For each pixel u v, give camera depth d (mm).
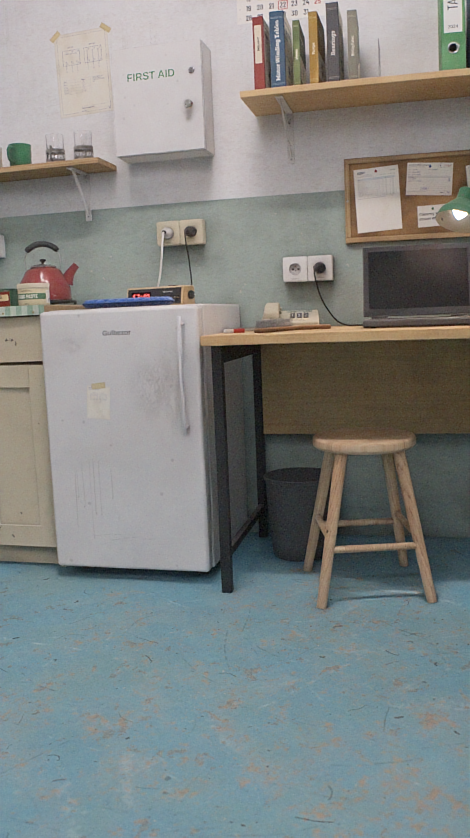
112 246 2762
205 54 2508
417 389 2522
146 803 1245
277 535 2464
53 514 2440
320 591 2046
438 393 2508
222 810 1220
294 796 1248
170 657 1790
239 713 1523
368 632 1883
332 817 1190
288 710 1527
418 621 1935
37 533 2464
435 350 2490
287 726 1467
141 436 2241
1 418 2442
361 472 2670
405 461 2059
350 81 2250
